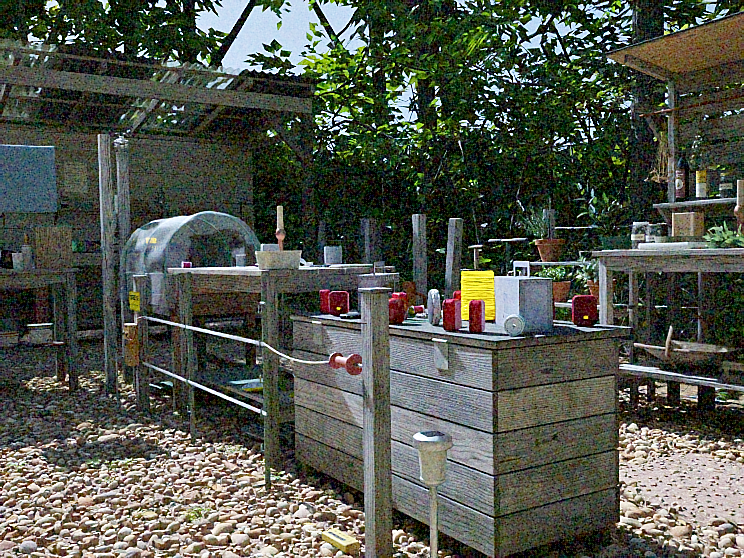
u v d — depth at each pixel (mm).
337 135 9146
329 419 2529
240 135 8441
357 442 2375
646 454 2963
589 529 2006
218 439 3338
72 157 7440
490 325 2169
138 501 2528
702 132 3425
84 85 6104
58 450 3180
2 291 7140
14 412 4047
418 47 9457
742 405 3714
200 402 4172
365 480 1993
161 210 7732
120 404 4207
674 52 3539
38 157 4258
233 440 3297
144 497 2587
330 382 2512
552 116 6319
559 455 1942
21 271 4415
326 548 2049
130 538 2155
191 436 3283
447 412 1970
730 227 3593
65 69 6303
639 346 3564
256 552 2088
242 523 2281
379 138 8978
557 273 4108
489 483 1838
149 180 7842
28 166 4232
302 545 2111
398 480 2181
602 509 2031
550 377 1918
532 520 1895
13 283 4420
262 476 2753
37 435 3454
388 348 1968
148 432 3436
